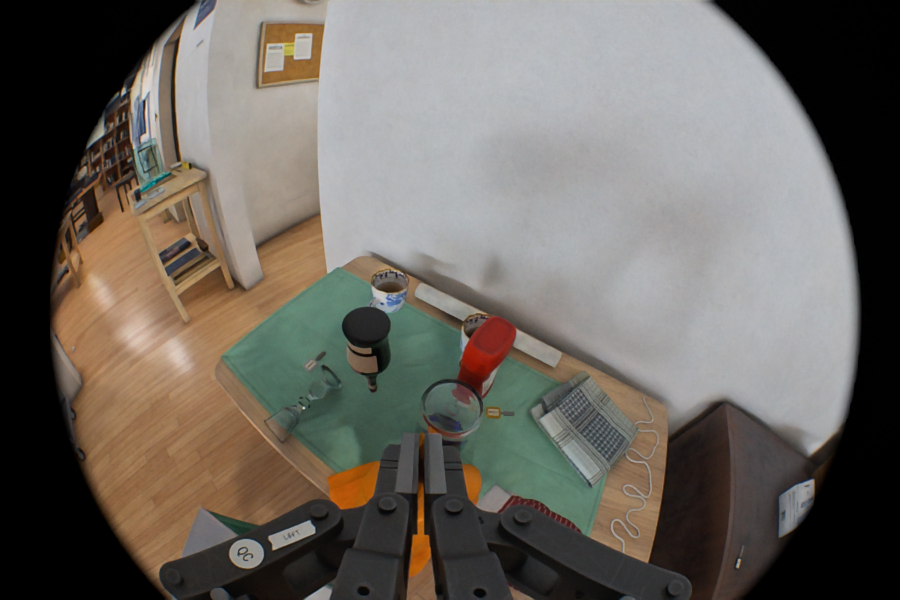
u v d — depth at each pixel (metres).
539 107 0.363
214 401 1.007
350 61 0.430
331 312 0.564
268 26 0.856
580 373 0.535
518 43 0.305
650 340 0.494
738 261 0.317
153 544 0.392
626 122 0.312
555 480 0.391
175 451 0.766
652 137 0.304
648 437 0.462
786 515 0.170
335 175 0.646
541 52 0.301
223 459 0.844
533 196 0.463
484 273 0.611
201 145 0.926
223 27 0.482
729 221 0.297
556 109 0.353
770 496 0.242
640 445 0.448
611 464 0.396
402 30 0.352
